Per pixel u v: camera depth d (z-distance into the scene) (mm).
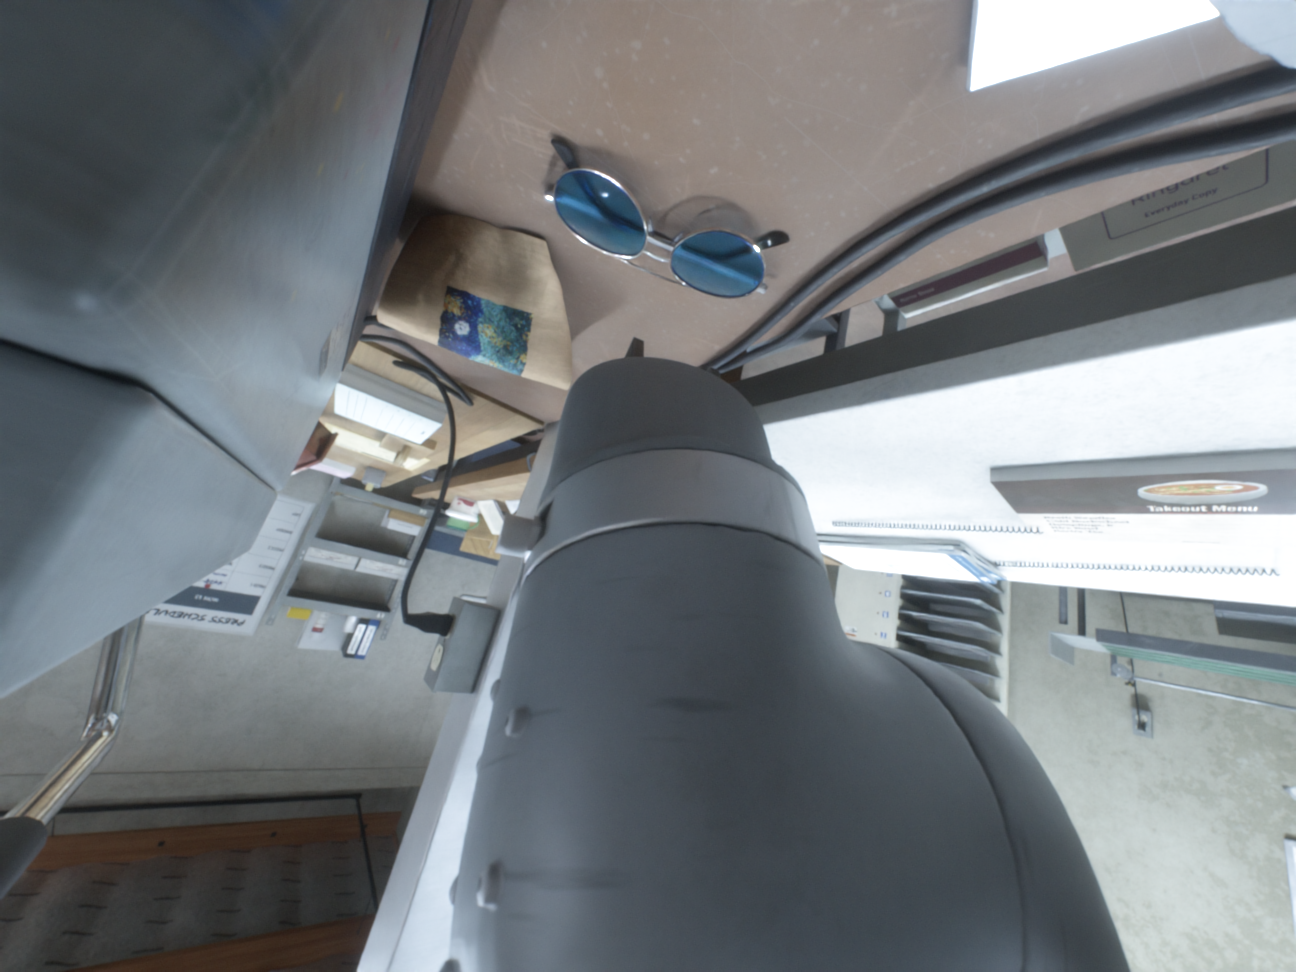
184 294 61
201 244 59
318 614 3147
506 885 56
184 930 5047
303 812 6949
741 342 352
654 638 70
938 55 164
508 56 199
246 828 6491
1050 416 354
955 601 2308
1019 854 73
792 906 53
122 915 5057
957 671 2351
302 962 5019
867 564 971
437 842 509
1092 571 714
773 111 195
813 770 64
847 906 55
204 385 86
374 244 222
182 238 55
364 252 199
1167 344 263
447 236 297
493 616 581
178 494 100
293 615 3038
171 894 5481
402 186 219
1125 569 666
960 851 67
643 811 55
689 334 366
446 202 291
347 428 1035
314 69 67
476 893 60
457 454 1018
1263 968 1558
